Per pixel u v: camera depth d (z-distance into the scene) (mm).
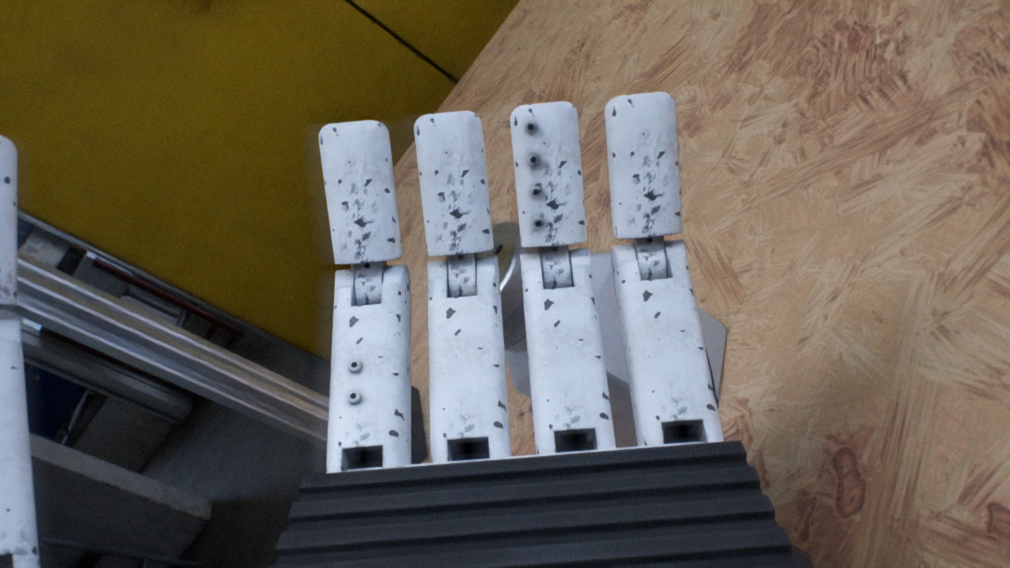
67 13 821
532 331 156
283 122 918
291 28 864
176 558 3193
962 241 232
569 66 535
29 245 4478
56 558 3089
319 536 115
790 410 252
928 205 248
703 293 313
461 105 685
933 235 241
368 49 889
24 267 364
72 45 838
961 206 238
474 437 147
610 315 254
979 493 195
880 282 248
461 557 108
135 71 862
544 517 114
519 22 670
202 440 3835
